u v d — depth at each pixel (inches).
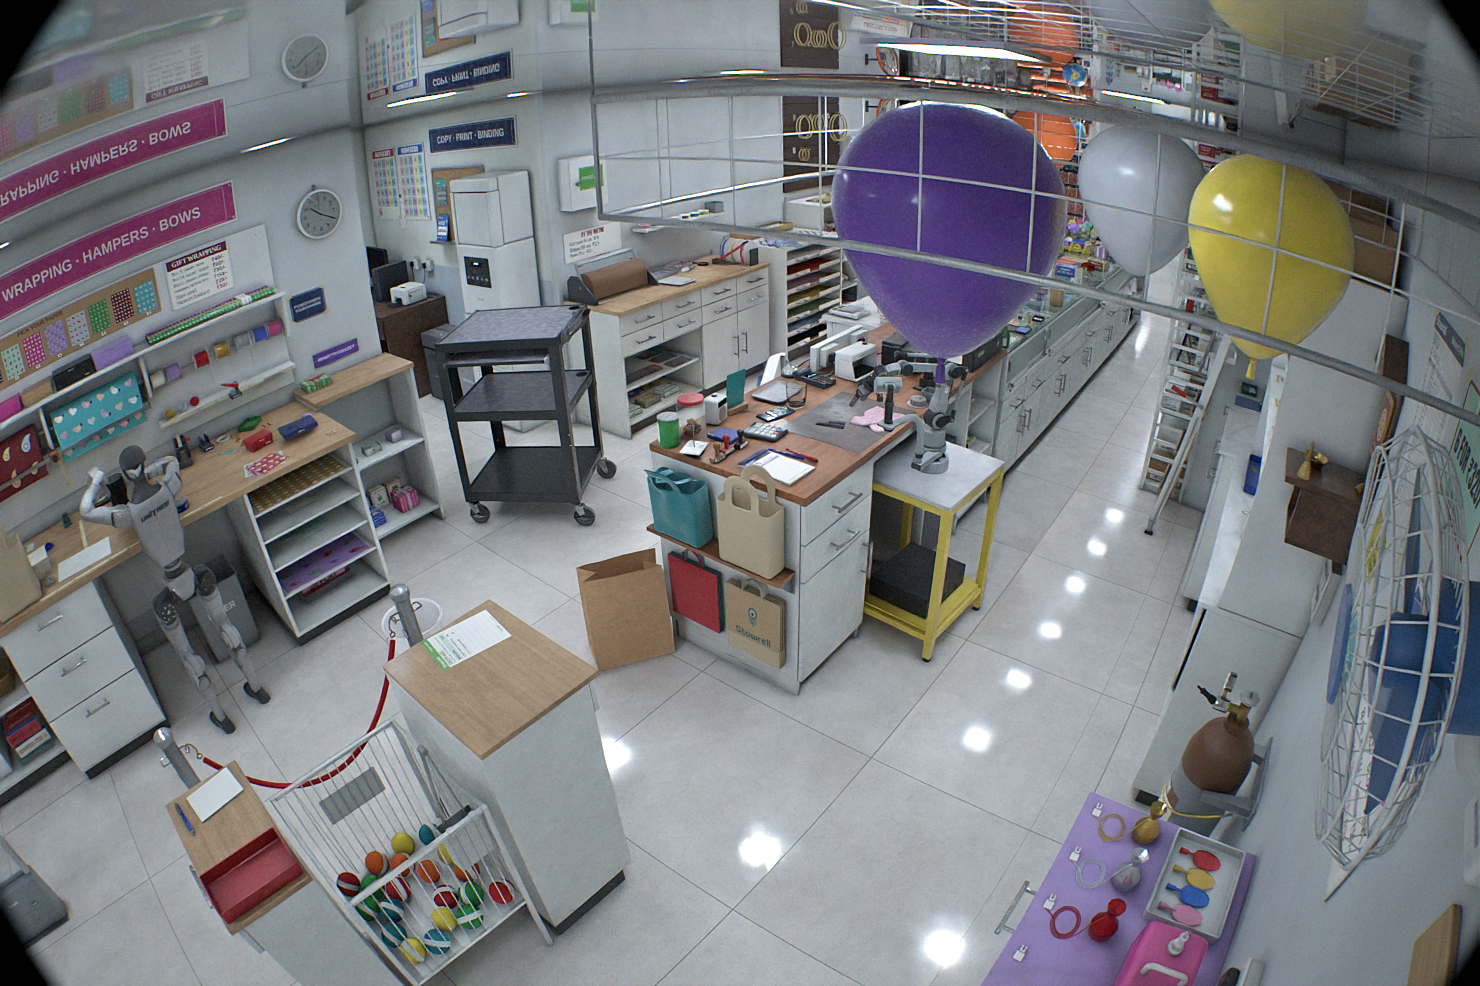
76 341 93.24
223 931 72.45
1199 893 47.50
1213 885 47.91
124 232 95.41
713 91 24.04
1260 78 19.59
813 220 244.53
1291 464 60.15
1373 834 11.80
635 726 112.48
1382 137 26.16
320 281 134.95
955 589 129.55
